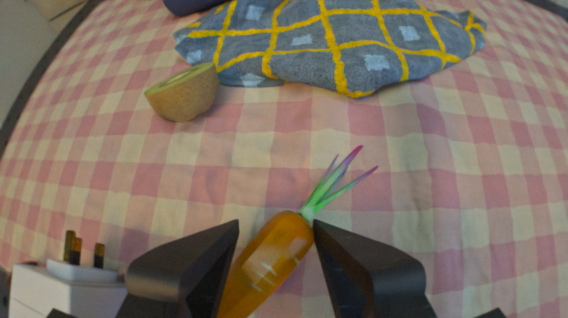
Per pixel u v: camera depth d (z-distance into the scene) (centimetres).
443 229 13.2
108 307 10.0
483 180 14.8
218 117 19.3
